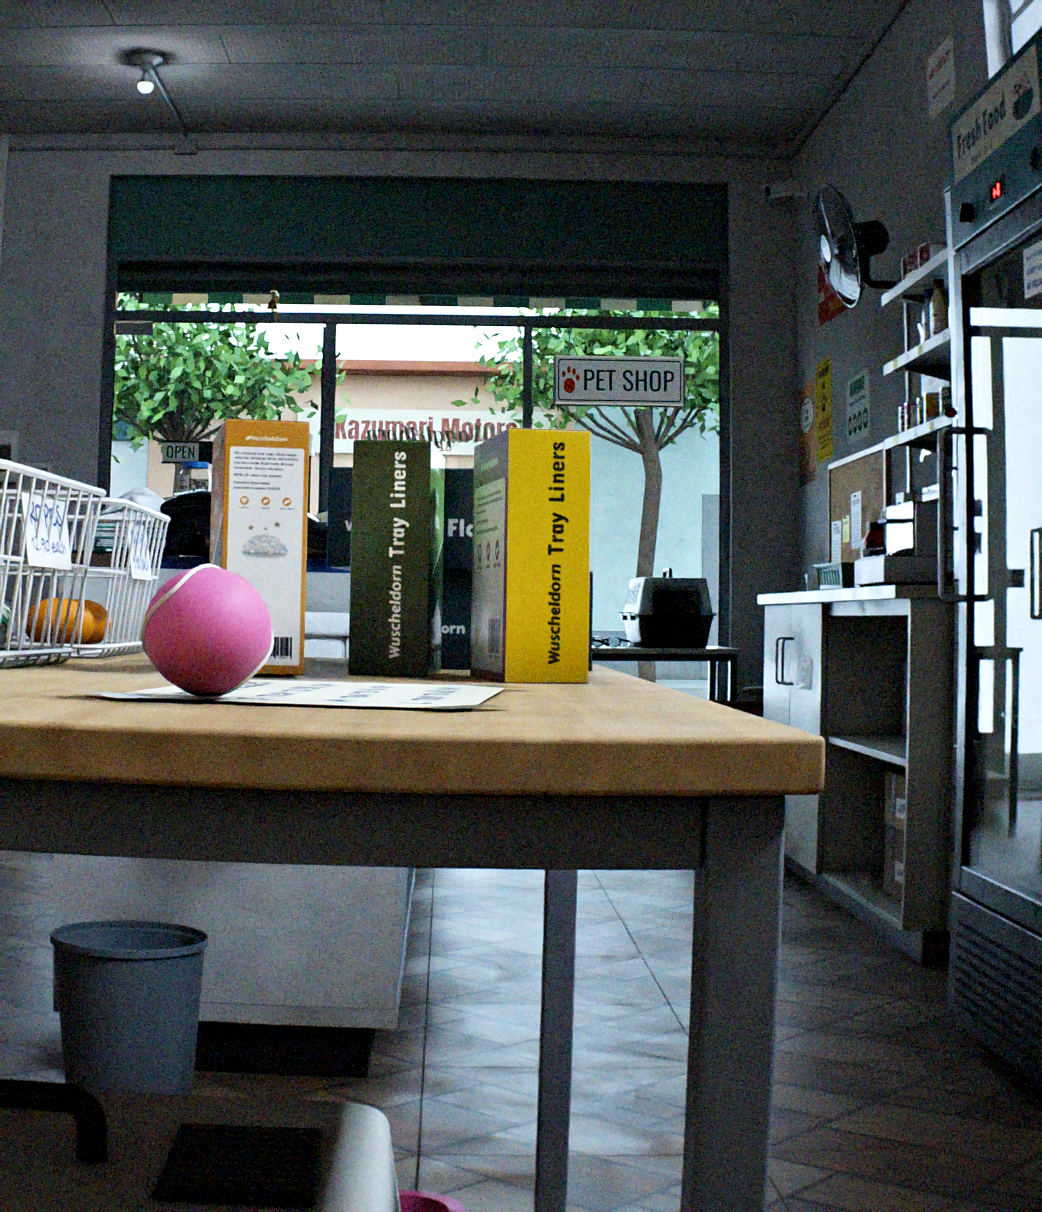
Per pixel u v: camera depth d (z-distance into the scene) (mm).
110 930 2727
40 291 7424
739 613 7159
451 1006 3315
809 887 4807
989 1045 2687
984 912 2782
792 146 7397
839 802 4530
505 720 677
